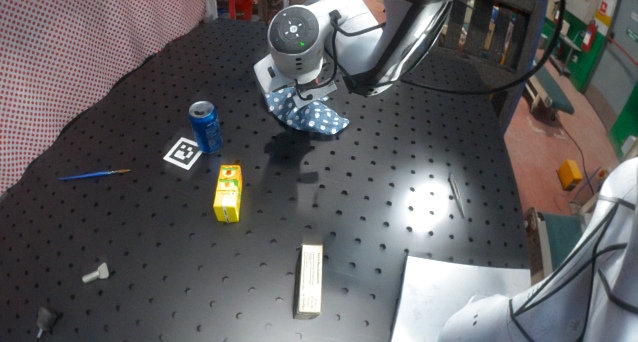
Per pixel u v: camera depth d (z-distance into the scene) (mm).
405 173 571
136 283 377
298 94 518
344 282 394
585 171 1309
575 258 122
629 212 69
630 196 76
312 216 501
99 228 454
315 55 378
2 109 460
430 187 536
